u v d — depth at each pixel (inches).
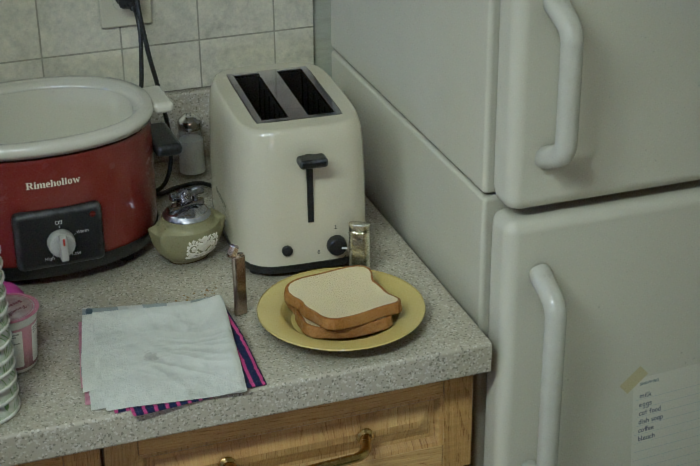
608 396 65.69
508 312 61.95
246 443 62.18
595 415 65.91
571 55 55.03
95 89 71.10
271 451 62.52
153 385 58.77
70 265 66.99
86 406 58.17
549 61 57.26
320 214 67.00
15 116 71.18
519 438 64.96
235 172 66.91
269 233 66.78
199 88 79.61
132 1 74.56
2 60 75.38
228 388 58.83
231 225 69.07
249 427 61.55
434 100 65.73
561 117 56.26
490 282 62.89
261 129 65.28
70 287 67.26
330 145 65.86
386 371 61.09
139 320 62.78
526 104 57.75
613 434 66.77
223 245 71.03
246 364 60.26
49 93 71.25
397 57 69.55
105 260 67.84
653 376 66.07
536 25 56.38
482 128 60.90
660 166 61.24
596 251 62.00
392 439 64.74
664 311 64.68
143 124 67.02
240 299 64.38
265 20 79.32
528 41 56.59
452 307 65.22
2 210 64.93
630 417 66.68
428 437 65.41
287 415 61.95
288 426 62.25
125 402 58.04
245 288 64.34
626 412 66.47
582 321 63.35
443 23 63.25
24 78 76.17
